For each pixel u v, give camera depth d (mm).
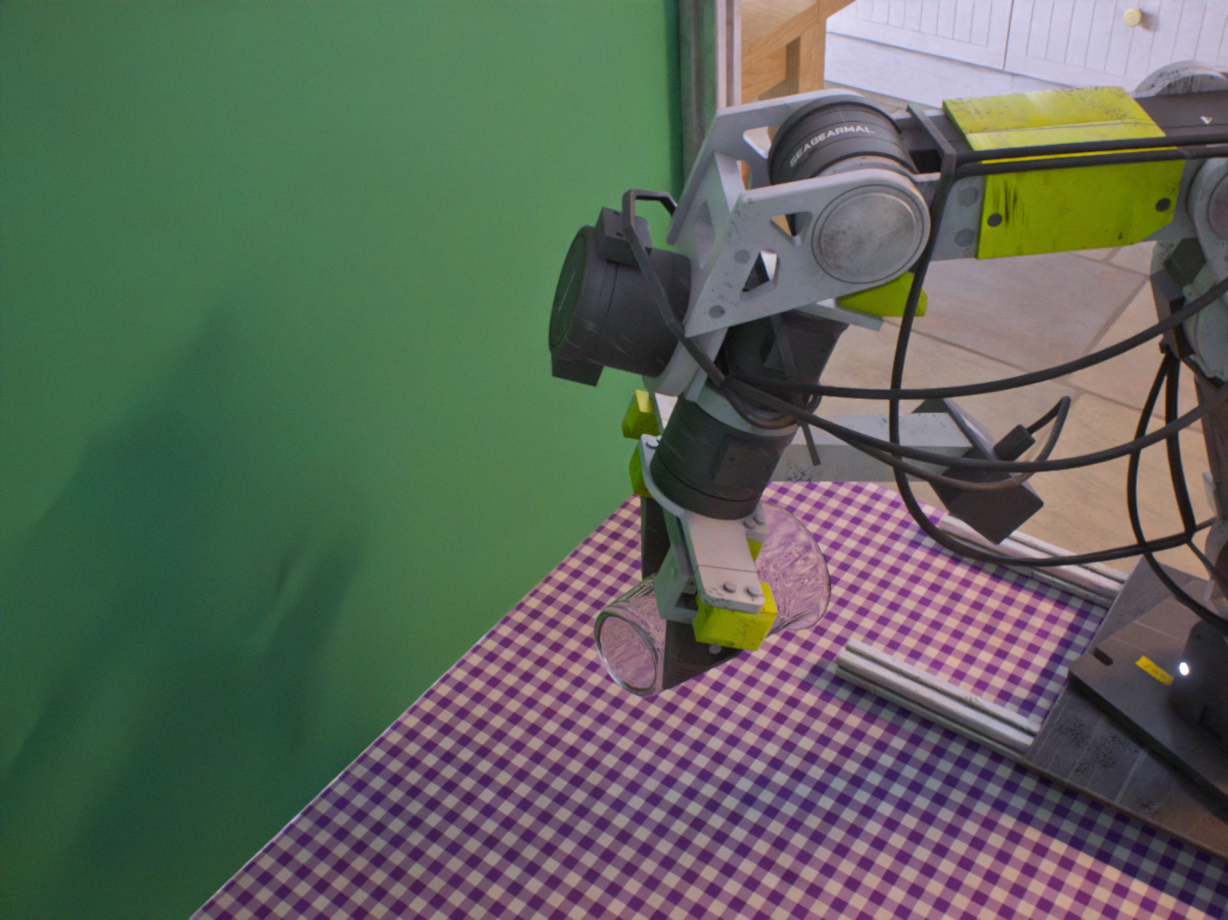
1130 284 2442
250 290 598
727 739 798
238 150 564
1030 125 498
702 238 534
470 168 696
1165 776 726
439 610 821
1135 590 838
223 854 727
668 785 774
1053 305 2402
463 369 754
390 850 750
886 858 727
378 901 725
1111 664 786
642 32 782
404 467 740
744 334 530
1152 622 804
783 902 709
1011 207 482
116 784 638
